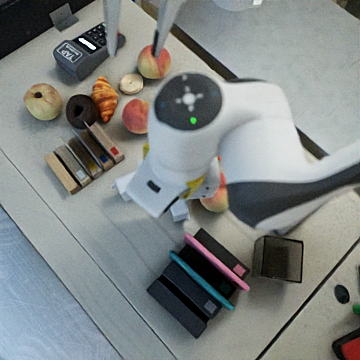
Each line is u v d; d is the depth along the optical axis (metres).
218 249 0.617
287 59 0.883
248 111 0.327
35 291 0.617
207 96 0.300
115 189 0.692
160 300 0.582
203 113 0.295
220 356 0.591
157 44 0.379
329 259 0.657
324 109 0.833
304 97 0.843
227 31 0.909
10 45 0.784
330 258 0.658
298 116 0.823
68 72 0.774
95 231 0.660
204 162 0.363
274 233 0.671
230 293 0.590
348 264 0.655
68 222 0.664
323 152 0.801
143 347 0.591
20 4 0.729
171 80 0.312
